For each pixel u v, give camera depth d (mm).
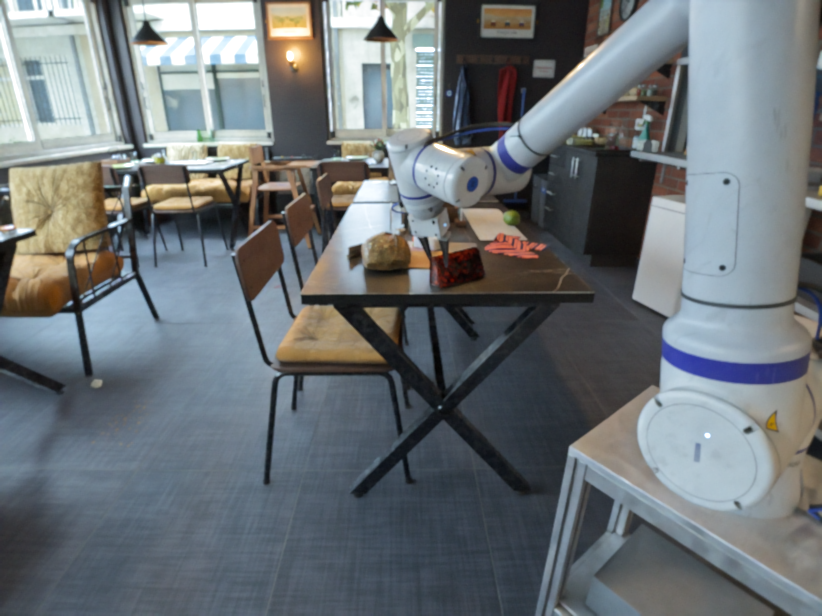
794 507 669
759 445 466
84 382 2055
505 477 1423
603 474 780
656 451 568
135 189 4954
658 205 2667
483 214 1981
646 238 2790
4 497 1414
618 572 941
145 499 1429
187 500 1430
